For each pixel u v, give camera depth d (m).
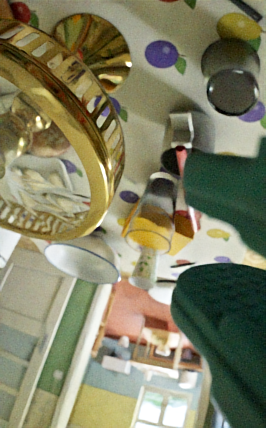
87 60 0.342
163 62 0.365
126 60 0.370
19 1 0.322
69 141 0.178
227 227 0.629
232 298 0.051
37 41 0.155
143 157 0.526
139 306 3.786
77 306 2.762
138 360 3.695
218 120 0.418
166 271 0.897
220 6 0.279
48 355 2.431
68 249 0.903
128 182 0.588
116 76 0.388
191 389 5.330
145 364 3.598
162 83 0.393
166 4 0.296
